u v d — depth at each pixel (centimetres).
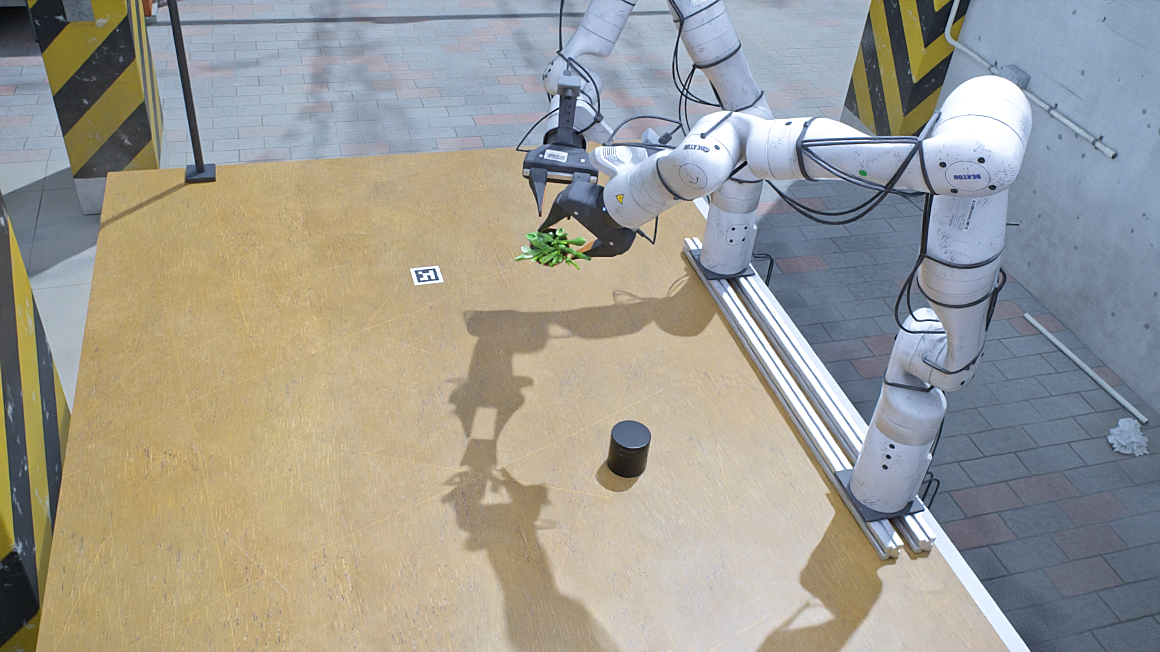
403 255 198.3
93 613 128.3
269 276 188.7
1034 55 359.0
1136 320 327.9
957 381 132.2
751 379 177.7
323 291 186.6
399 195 216.1
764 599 139.8
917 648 135.6
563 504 150.3
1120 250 331.2
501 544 143.2
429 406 164.6
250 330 175.7
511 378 172.0
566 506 150.0
